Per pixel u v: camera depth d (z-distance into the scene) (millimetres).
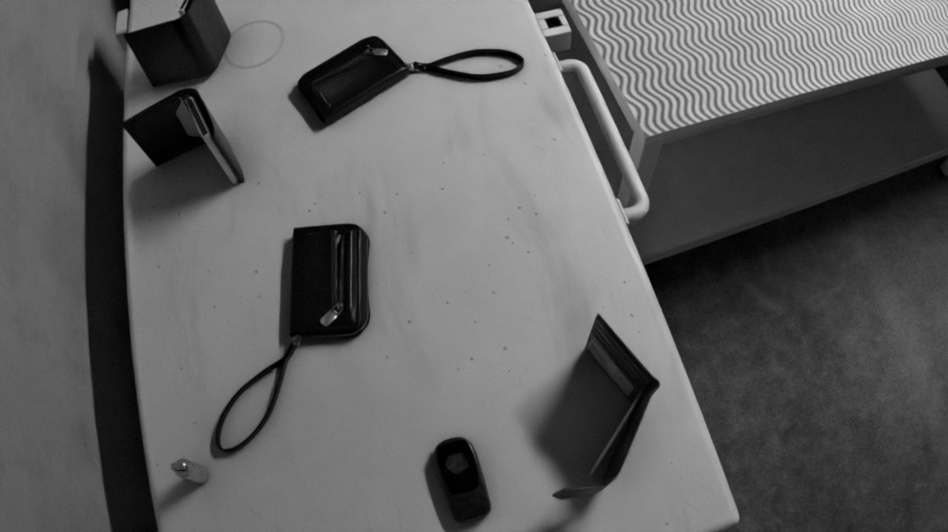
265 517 592
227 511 593
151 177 758
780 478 1423
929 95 1629
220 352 665
